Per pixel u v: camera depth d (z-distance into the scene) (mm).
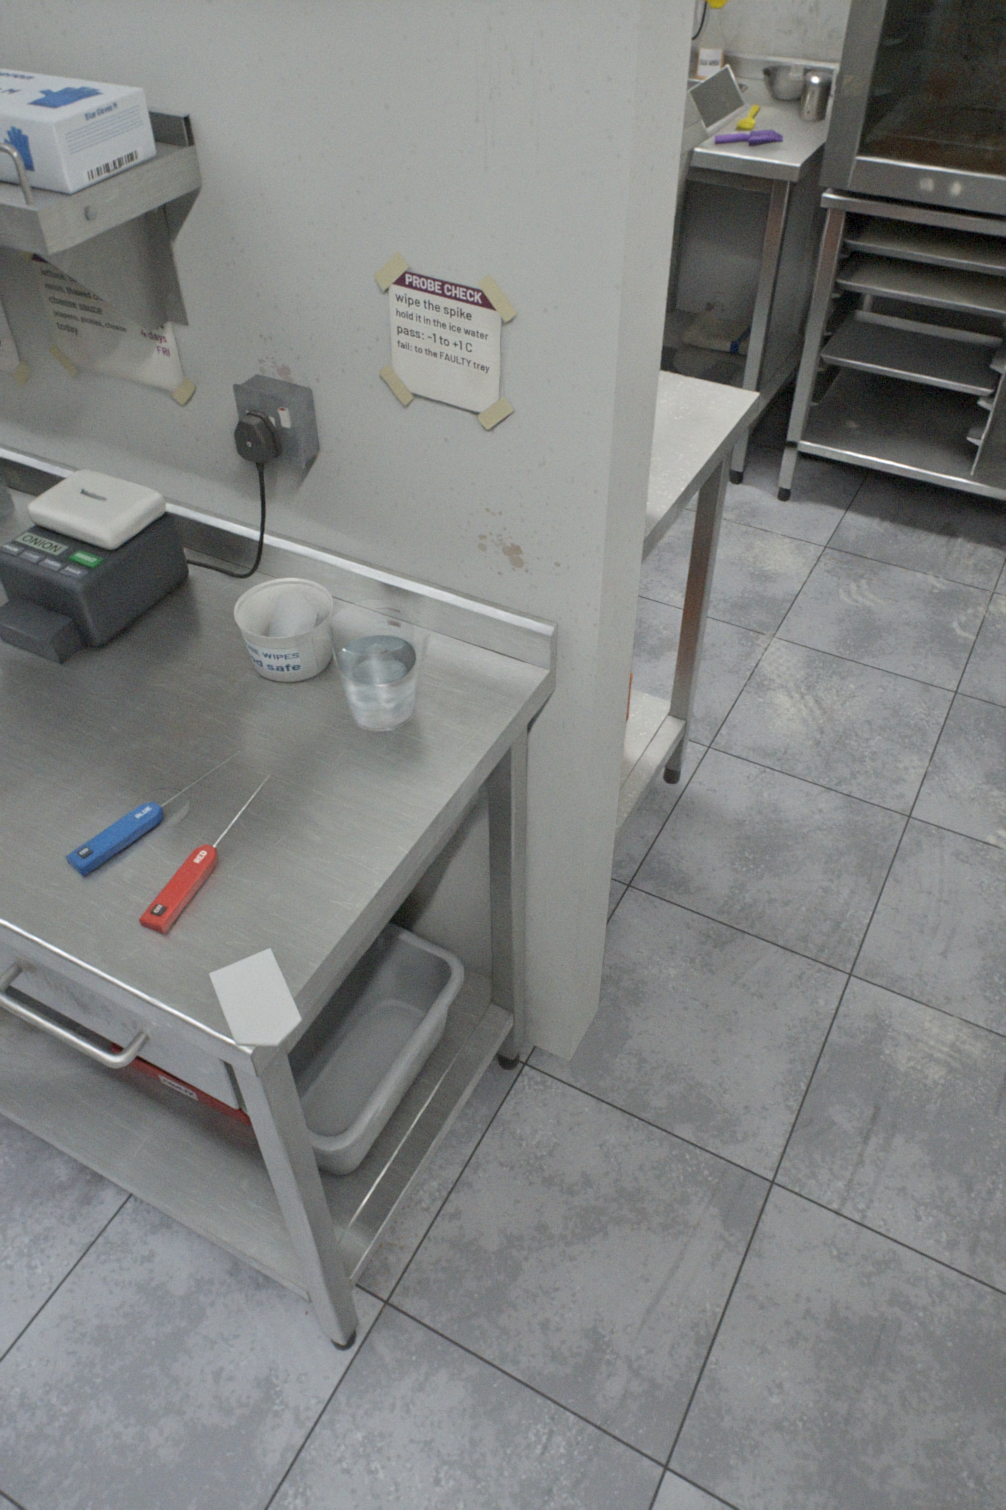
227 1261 1726
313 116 1062
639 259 1035
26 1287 1700
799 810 2394
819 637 2818
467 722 1279
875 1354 1625
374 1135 1632
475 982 1852
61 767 1231
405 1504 1497
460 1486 1511
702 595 2087
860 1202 1785
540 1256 1728
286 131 1086
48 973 1182
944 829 2354
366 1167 1626
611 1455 1536
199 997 1018
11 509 1609
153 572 1412
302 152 1092
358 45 997
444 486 1273
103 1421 1570
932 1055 1972
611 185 966
